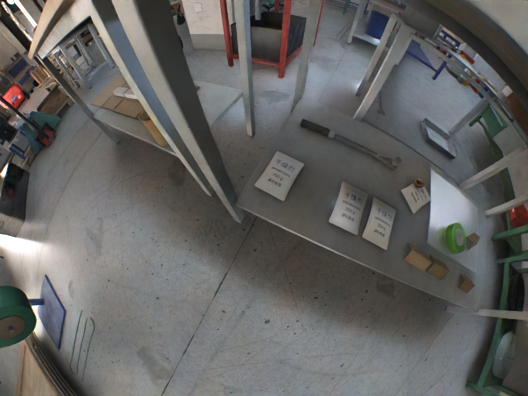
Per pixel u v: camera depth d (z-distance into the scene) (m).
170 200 0.806
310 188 0.564
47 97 0.829
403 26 0.293
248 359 0.564
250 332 0.611
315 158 0.606
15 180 0.643
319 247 0.741
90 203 0.788
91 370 0.408
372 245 0.500
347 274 0.698
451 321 0.551
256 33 0.896
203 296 0.659
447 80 1.710
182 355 0.552
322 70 1.236
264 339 0.601
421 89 1.328
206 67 1.234
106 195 0.809
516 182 0.695
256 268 0.708
